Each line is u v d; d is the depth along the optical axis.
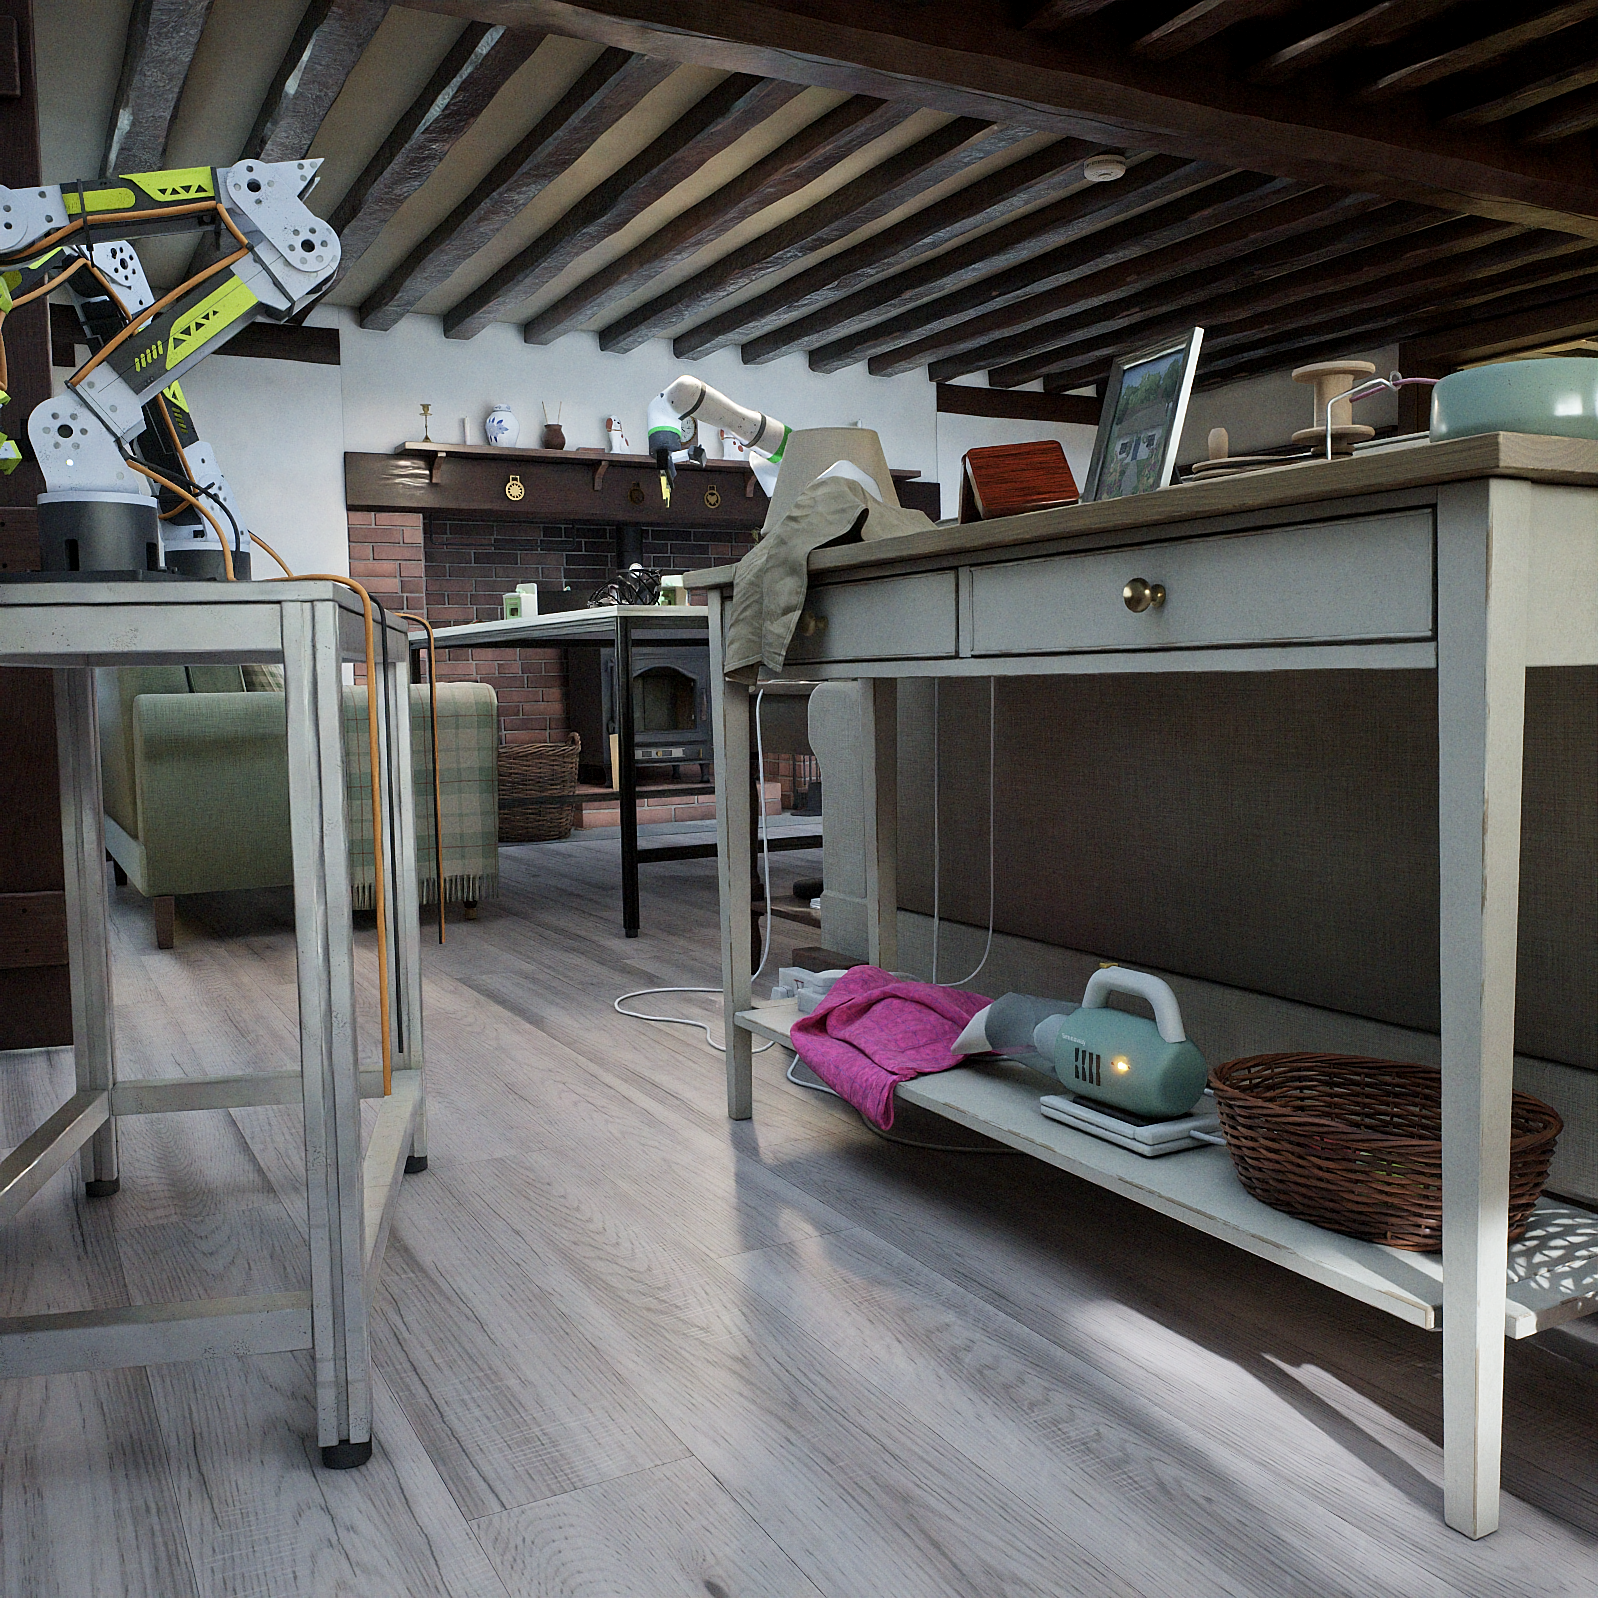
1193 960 1.827
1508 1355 1.380
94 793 1.859
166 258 5.229
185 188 1.273
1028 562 1.478
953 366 7.066
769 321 5.950
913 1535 1.111
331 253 1.318
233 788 3.742
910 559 1.667
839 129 3.943
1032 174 4.342
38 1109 2.294
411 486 6.073
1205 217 4.704
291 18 3.364
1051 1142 1.516
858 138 3.968
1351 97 3.764
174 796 3.678
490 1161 2.000
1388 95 3.751
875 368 7.041
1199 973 1.820
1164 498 1.265
